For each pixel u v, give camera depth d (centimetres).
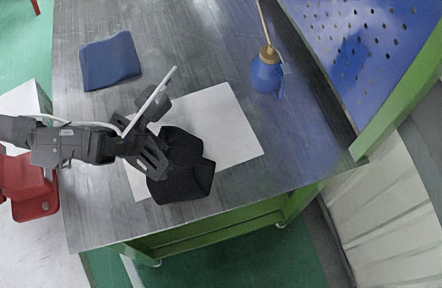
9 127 45.0
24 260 68.0
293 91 78.3
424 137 52.7
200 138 72.8
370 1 48.9
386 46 49.3
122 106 76.7
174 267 138.0
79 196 67.0
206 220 127.4
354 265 129.5
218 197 67.1
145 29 87.7
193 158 68.3
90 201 66.6
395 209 91.8
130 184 68.3
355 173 109.9
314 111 75.8
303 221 146.4
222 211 65.8
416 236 82.5
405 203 85.9
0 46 199.3
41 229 71.6
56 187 66.7
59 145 44.5
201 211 65.8
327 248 140.5
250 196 67.1
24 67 188.6
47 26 204.6
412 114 54.8
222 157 70.8
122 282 134.6
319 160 70.4
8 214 72.9
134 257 102.8
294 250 140.7
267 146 71.9
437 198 51.3
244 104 76.6
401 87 47.6
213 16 89.7
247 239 143.2
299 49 84.2
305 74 80.6
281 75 68.7
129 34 85.3
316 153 71.1
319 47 72.7
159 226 64.5
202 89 78.5
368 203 107.5
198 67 81.5
